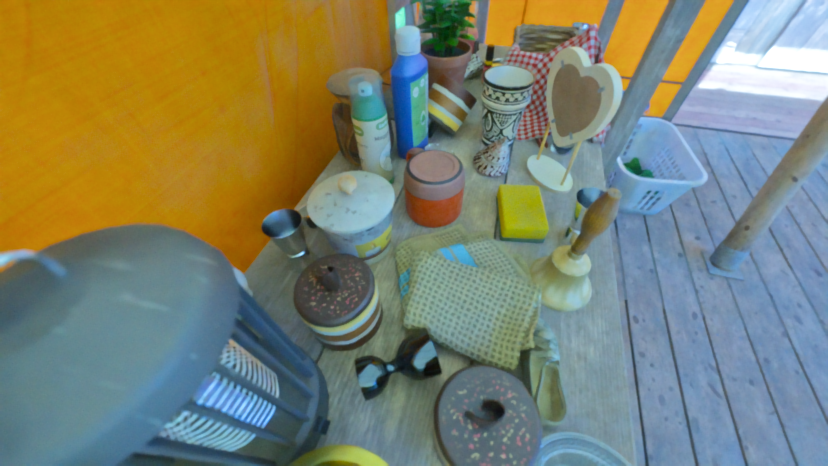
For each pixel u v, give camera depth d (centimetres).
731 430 104.5
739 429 104.7
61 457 11.1
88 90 30.9
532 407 24.8
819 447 101.2
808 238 155.6
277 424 26.8
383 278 41.5
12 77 26.1
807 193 176.2
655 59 91.3
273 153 57.7
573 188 52.2
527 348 32.2
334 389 32.8
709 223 162.9
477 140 61.3
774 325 127.4
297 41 57.6
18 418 11.1
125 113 34.3
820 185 180.0
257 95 51.3
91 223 33.4
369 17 81.5
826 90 250.8
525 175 54.5
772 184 123.3
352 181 35.6
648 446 102.0
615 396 32.1
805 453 100.2
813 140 111.9
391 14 92.7
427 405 31.8
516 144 60.4
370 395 29.9
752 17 256.1
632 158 181.6
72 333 12.4
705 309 132.3
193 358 13.8
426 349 30.6
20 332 12.2
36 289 13.4
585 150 58.9
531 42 81.0
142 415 12.4
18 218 28.2
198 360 14.0
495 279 35.7
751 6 251.6
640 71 94.7
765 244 153.6
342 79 49.1
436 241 43.8
